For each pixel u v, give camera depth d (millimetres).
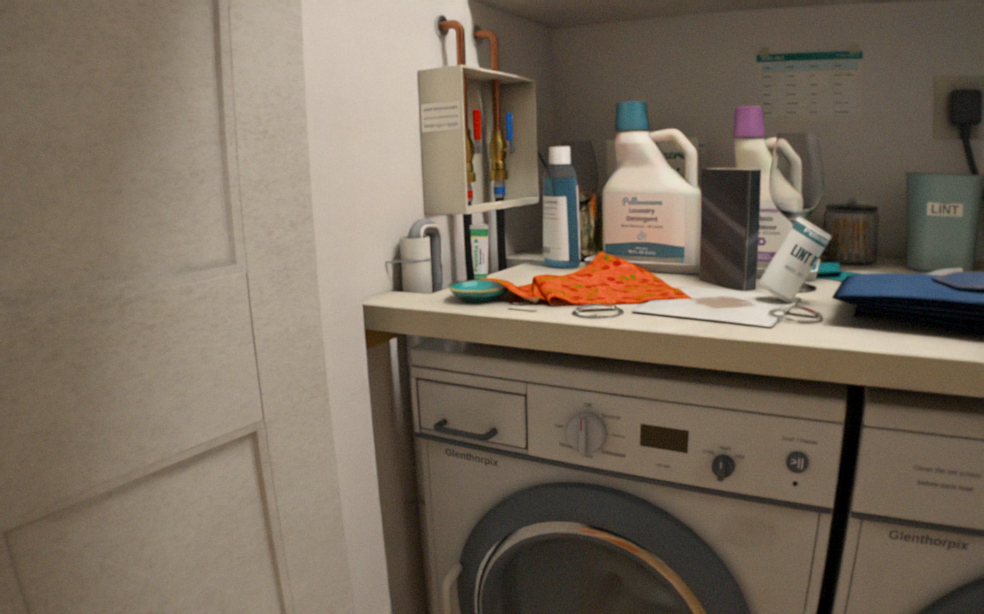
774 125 1318
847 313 795
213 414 646
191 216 618
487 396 935
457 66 1048
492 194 1326
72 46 499
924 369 610
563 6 1282
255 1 636
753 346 698
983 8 1065
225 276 646
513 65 1372
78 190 521
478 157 1269
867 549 719
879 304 702
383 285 1058
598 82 1491
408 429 1144
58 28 487
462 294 930
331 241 855
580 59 1501
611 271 1064
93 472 541
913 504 673
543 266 1242
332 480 793
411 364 1092
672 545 817
